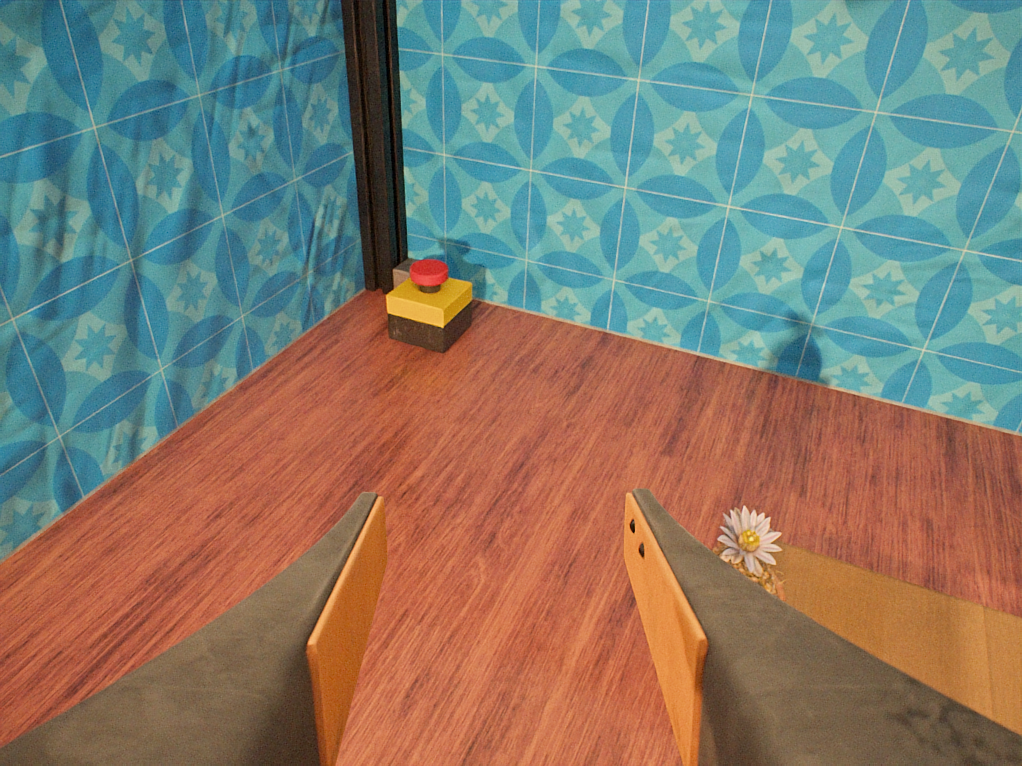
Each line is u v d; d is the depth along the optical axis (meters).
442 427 0.686
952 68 0.576
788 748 0.070
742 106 0.654
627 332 0.823
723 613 0.094
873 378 0.732
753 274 0.729
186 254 0.626
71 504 0.584
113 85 0.522
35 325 0.516
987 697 0.469
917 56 0.582
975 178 0.608
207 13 0.580
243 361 0.730
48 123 0.486
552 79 0.713
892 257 0.667
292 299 0.775
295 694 0.085
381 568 0.139
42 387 0.533
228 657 0.085
